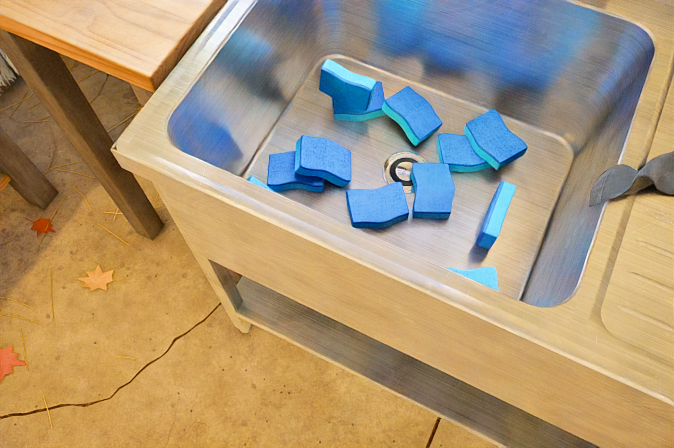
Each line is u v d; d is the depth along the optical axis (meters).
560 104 1.028
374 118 1.114
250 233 0.791
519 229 1.008
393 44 1.095
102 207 1.734
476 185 1.047
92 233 1.696
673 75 0.805
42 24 0.846
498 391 0.872
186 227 0.910
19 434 1.451
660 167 0.715
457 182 1.050
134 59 0.816
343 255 0.684
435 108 1.124
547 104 1.042
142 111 0.775
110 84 1.939
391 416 1.464
